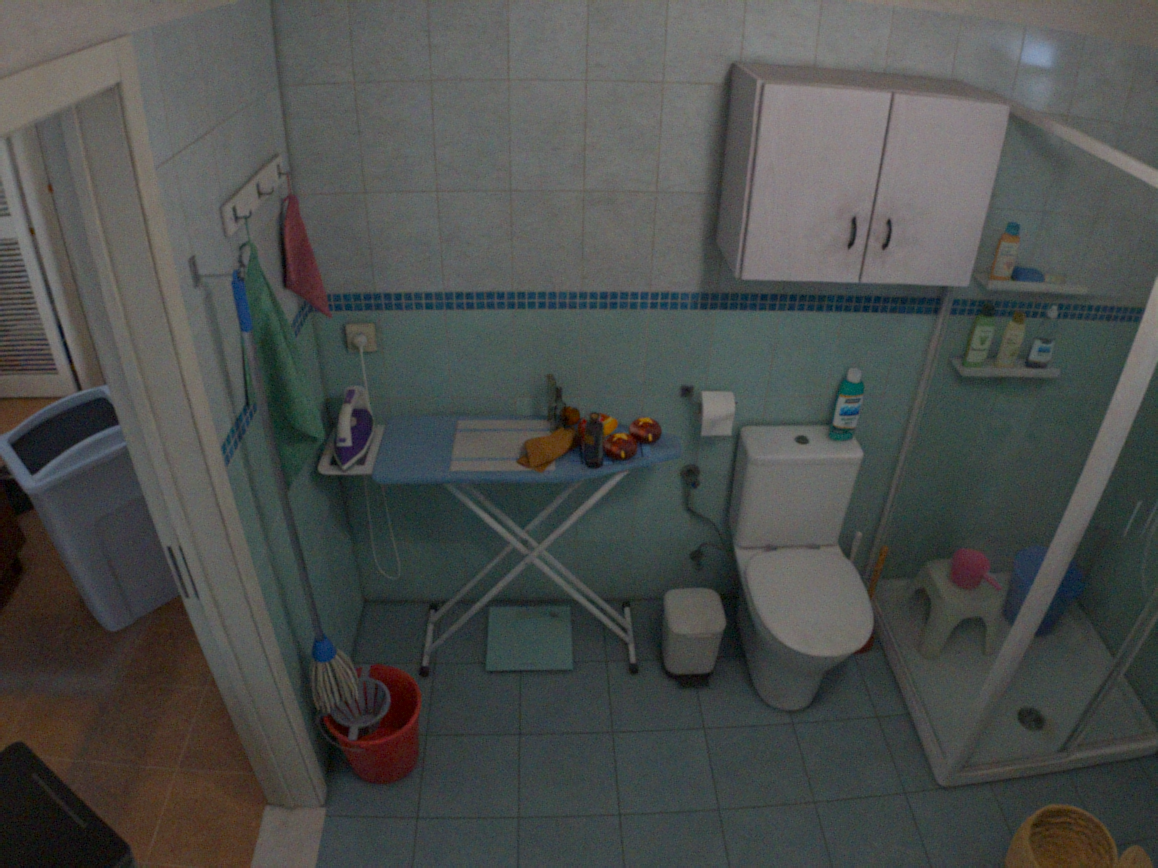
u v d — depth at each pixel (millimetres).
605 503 2782
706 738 2527
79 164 1196
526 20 1916
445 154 2096
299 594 2184
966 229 1974
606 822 2271
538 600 3027
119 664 2658
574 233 2241
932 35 1964
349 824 2226
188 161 1448
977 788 2345
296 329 2186
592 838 2226
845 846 2199
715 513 2833
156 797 2237
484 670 2741
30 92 906
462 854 2168
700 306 2386
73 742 2365
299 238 2051
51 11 944
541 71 1990
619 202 2197
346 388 2380
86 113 1163
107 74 1099
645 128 2086
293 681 2094
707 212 2224
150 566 2810
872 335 2467
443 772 2395
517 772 2407
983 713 2135
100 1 1069
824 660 2313
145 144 1246
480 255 2262
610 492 2756
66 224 1262
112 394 1461
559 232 2237
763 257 1998
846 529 2912
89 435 2787
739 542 2680
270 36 1865
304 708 2180
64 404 2646
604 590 3015
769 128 1817
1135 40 1959
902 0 1913
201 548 1677
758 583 2487
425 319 2363
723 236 2173
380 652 2788
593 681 2715
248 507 1807
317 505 2390
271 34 1871
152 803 2218
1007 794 2319
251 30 1731
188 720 2488
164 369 1432
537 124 2066
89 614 2844
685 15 1927
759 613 2390
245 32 1694
